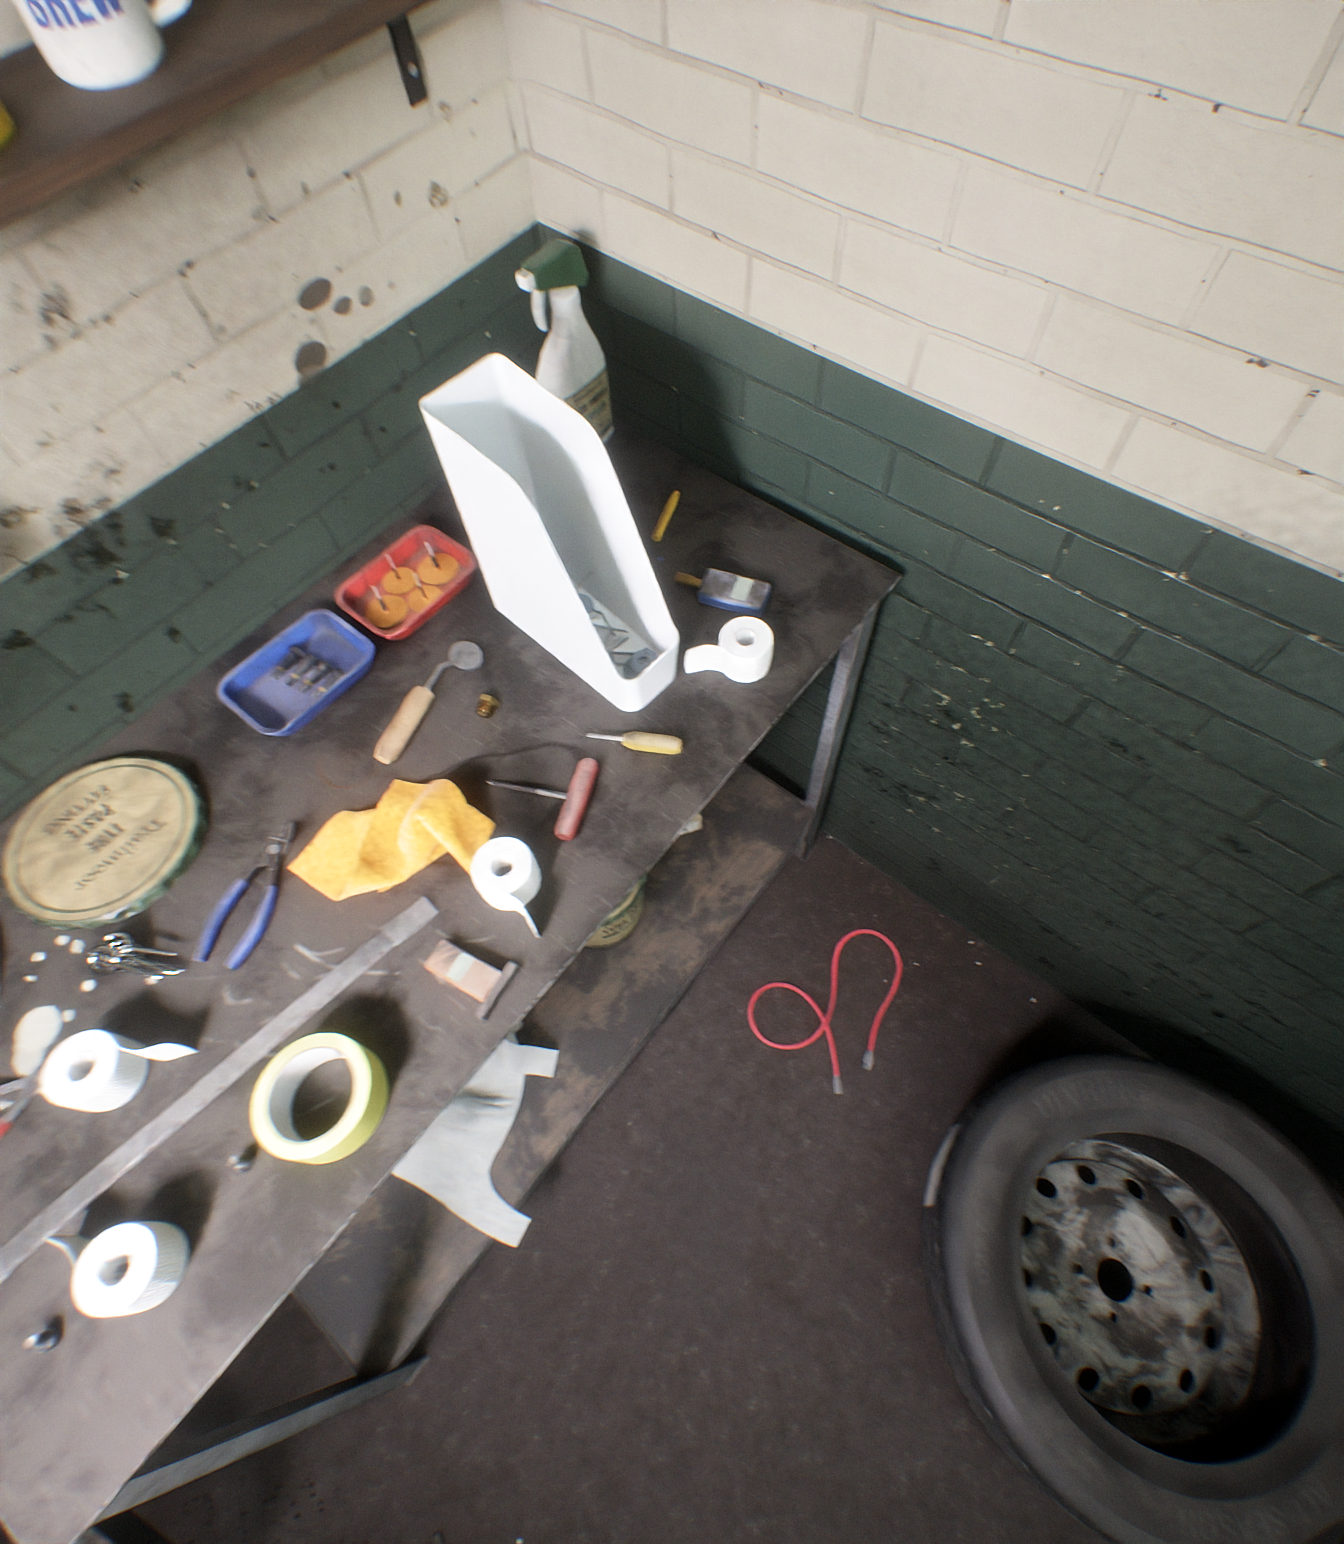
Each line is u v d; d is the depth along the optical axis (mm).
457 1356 1468
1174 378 760
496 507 861
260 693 1053
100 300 804
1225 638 906
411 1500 1382
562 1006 1561
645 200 1001
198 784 996
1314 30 562
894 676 1320
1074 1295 1365
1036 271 772
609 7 869
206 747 1021
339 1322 1347
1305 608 830
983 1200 1263
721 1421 1409
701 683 1035
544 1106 1480
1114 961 1494
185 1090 830
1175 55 615
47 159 588
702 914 1634
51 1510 684
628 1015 1547
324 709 1041
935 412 938
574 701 1030
